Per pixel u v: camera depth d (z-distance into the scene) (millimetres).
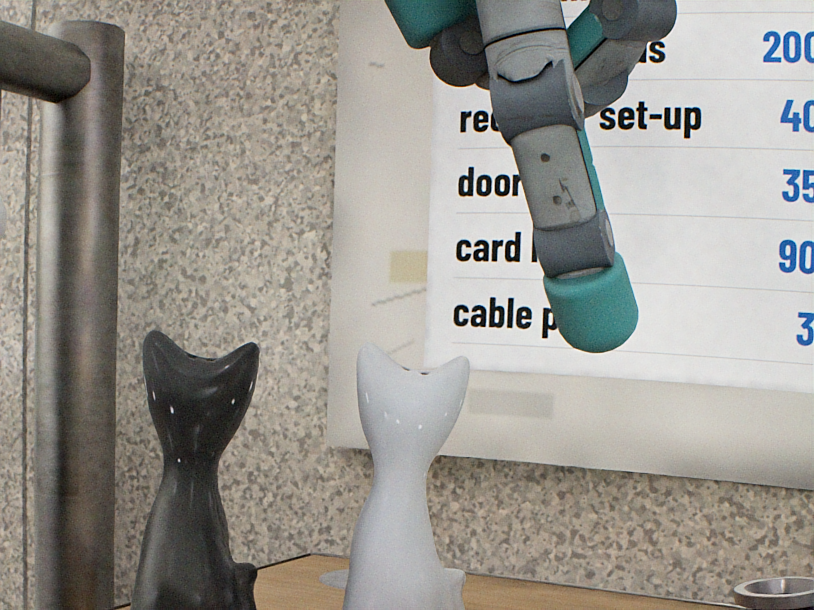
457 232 580
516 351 576
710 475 540
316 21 614
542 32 245
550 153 253
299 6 617
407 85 578
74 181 640
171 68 663
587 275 268
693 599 572
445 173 577
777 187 499
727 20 494
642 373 547
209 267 675
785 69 486
